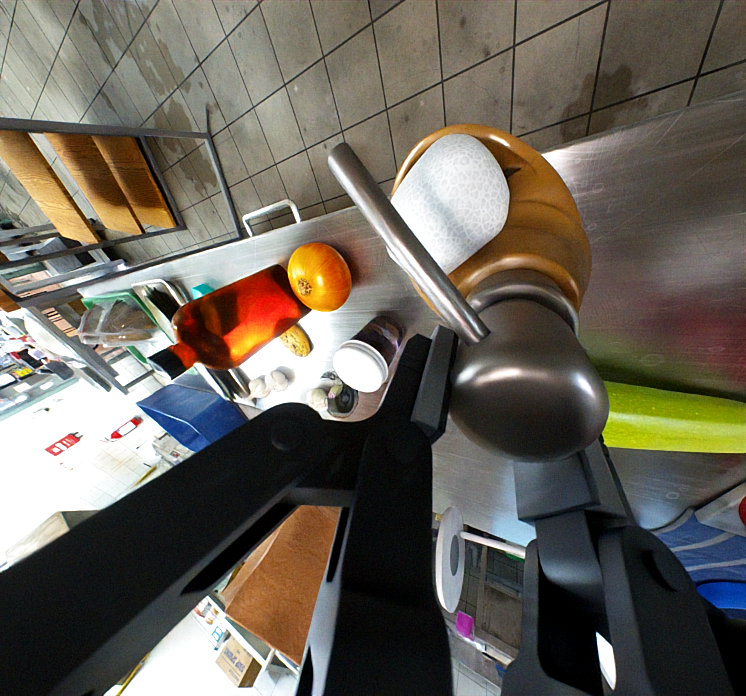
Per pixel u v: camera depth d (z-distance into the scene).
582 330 0.253
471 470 0.491
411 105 0.808
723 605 0.359
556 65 0.642
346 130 0.927
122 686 2.194
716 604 0.366
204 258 0.448
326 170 1.044
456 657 1.854
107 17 1.051
